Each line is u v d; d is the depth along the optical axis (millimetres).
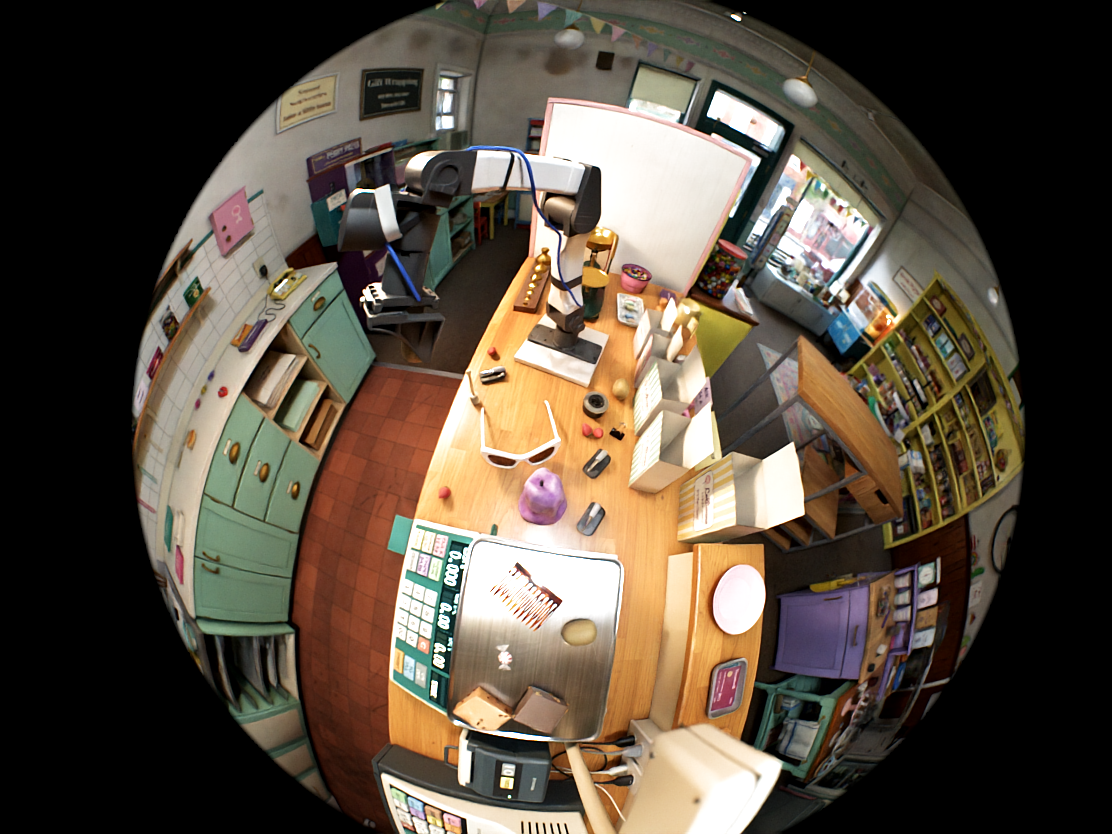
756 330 2770
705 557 396
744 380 2235
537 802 148
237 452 498
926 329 1168
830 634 770
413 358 335
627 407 677
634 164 605
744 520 443
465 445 558
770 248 2541
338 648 772
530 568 370
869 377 2299
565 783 218
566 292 516
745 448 1860
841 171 1219
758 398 2163
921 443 1478
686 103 1385
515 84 1290
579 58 946
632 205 746
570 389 673
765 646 1156
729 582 375
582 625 308
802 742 351
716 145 467
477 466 542
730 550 407
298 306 737
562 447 596
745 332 1157
